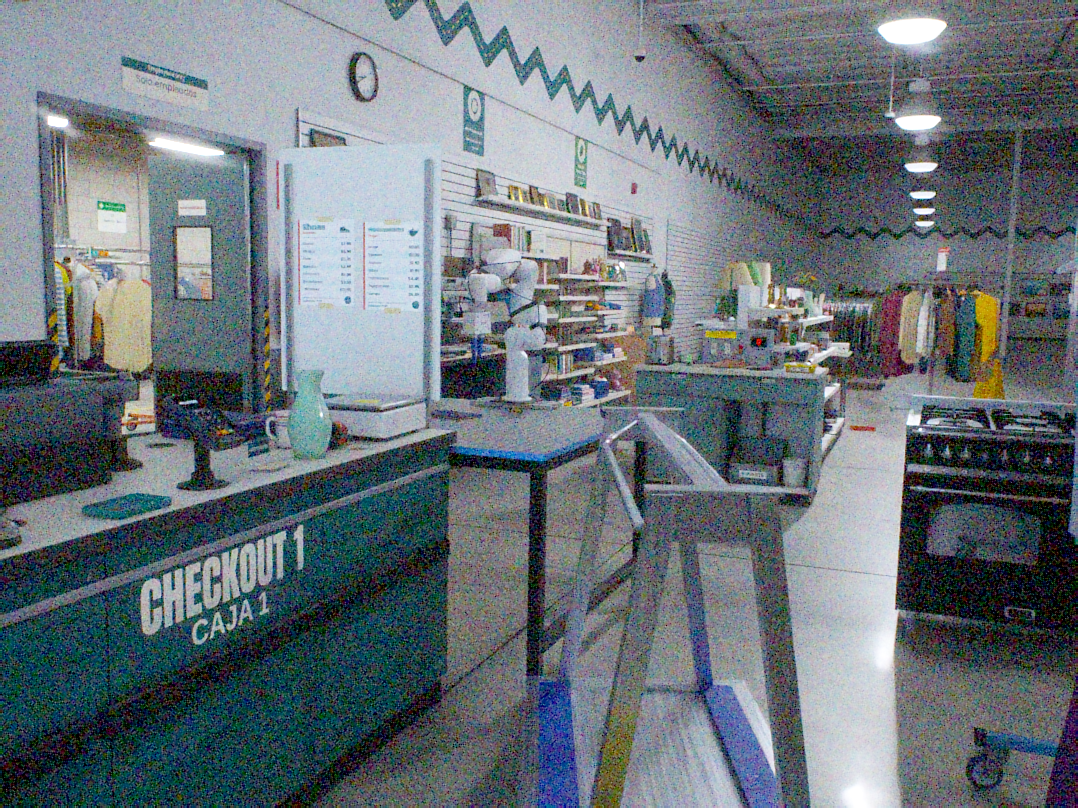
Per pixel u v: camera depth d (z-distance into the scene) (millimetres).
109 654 1826
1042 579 3687
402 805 2554
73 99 4520
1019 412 4172
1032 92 17980
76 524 1802
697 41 15416
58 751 1702
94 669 1794
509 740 2934
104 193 13073
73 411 2080
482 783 2676
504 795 2615
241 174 5824
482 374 7925
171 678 1958
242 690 2200
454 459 3154
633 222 12915
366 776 2702
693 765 2528
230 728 2169
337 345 3211
